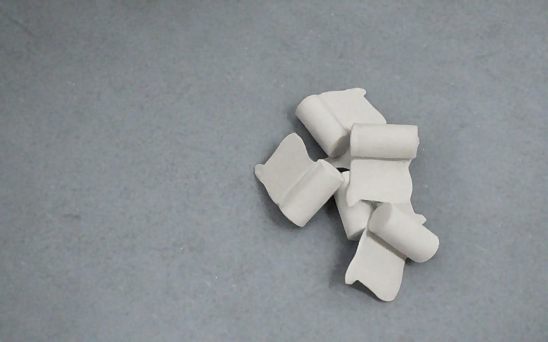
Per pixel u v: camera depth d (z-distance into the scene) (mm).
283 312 947
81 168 1029
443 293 957
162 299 953
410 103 1073
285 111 1067
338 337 934
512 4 1145
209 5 1143
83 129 1054
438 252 980
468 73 1094
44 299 953
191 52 1108
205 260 975
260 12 1138
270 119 1062
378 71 1095
